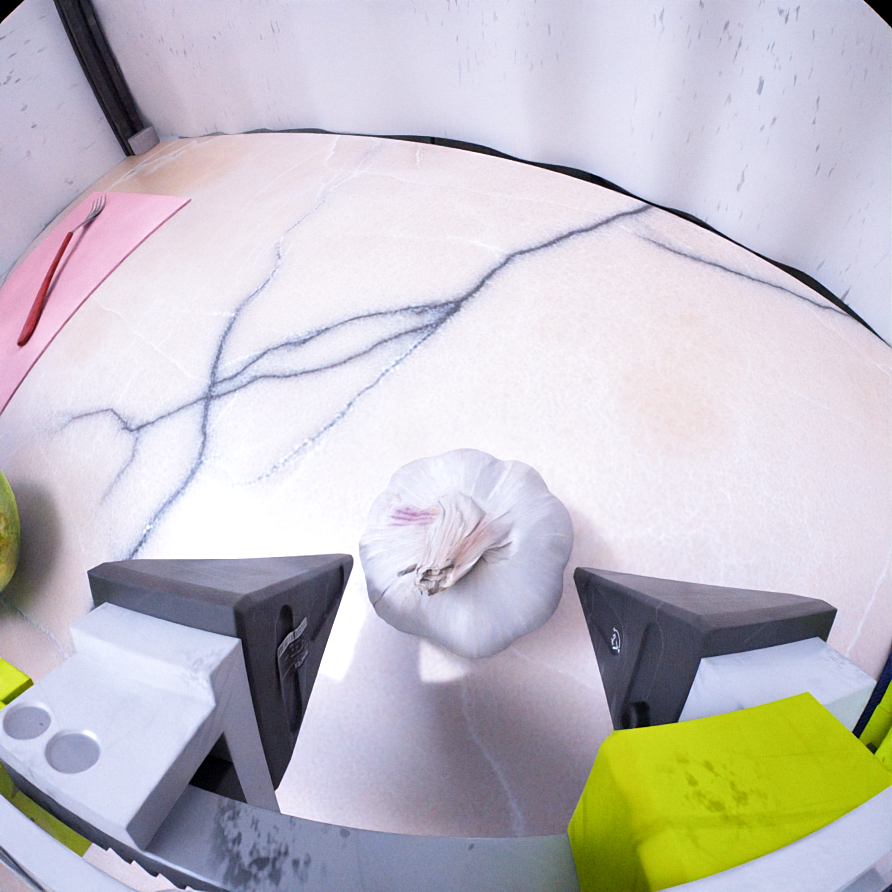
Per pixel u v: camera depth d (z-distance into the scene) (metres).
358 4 0.151
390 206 0.200
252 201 0.222
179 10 0.165
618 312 0.158
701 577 0.113
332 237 0.192
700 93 0.123
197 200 0.237
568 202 0.192
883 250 0.116
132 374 0.168
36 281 0.239
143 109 0.308
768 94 0.101
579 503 0.127
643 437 0.134
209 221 0.219
